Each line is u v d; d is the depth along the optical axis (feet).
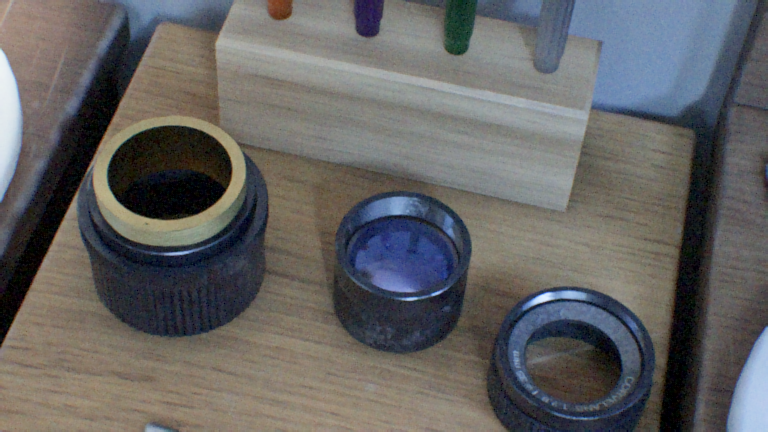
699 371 1.586
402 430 1.587
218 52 1.718
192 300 1.598
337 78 1.703
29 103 1.915
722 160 1.789
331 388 1.617
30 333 1.645
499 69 1.693
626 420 1.548
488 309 1.696
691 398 1.600
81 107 1.941
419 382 1.628
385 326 1.610
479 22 1.742
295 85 1.730
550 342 1.671
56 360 1.624
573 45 1.724
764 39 1.742
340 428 1.585
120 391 1.602
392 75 1.682
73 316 1.663
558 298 1.626
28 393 1.595
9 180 1.811
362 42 1.711
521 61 1.703
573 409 1.537
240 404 1.598
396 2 1.758
